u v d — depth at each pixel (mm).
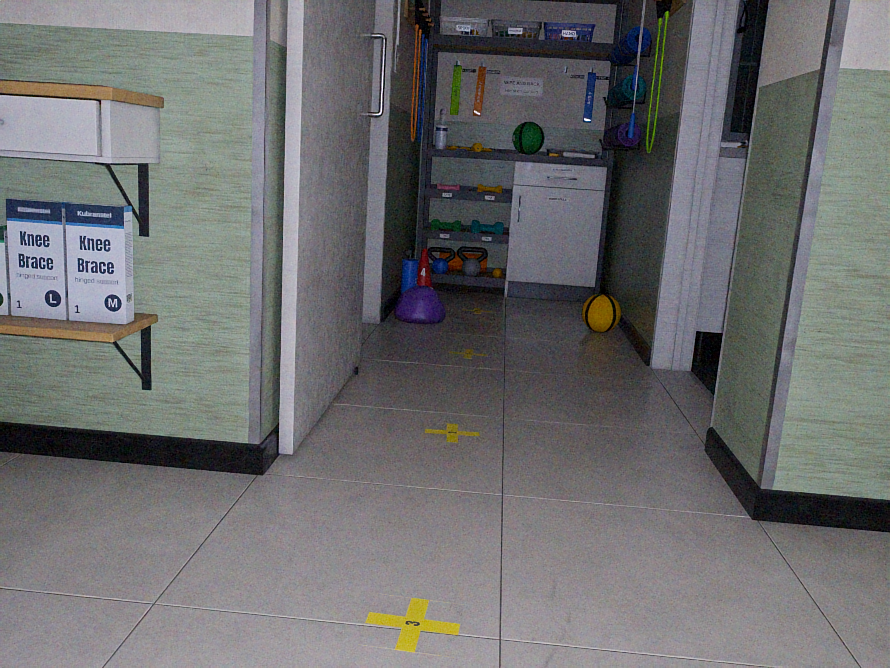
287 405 2042
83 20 1781
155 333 1916
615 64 4260
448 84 4932
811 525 1871
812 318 1784
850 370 1800
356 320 2864
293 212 1941
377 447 2194
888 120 1688
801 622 1455
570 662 1294
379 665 1256
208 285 1881
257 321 1888
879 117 1688
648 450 2306
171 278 1885
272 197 1900
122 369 1942
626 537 1749
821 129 1701
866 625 1458
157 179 1840
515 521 1793
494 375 3015
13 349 1954
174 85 1793
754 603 1510
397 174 4041
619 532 1771
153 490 1835
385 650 1295
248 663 1240
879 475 1843
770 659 1336
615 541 1727
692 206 3120
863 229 1736
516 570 1577
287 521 1724
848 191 1723
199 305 1893
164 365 1931
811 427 1834
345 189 2486
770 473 1862
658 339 3248
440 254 5006
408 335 3602
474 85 4920
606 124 4843
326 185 2218
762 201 2020
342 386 2691
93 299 1768
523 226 4676
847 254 1750
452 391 2771
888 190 1716
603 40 4807
